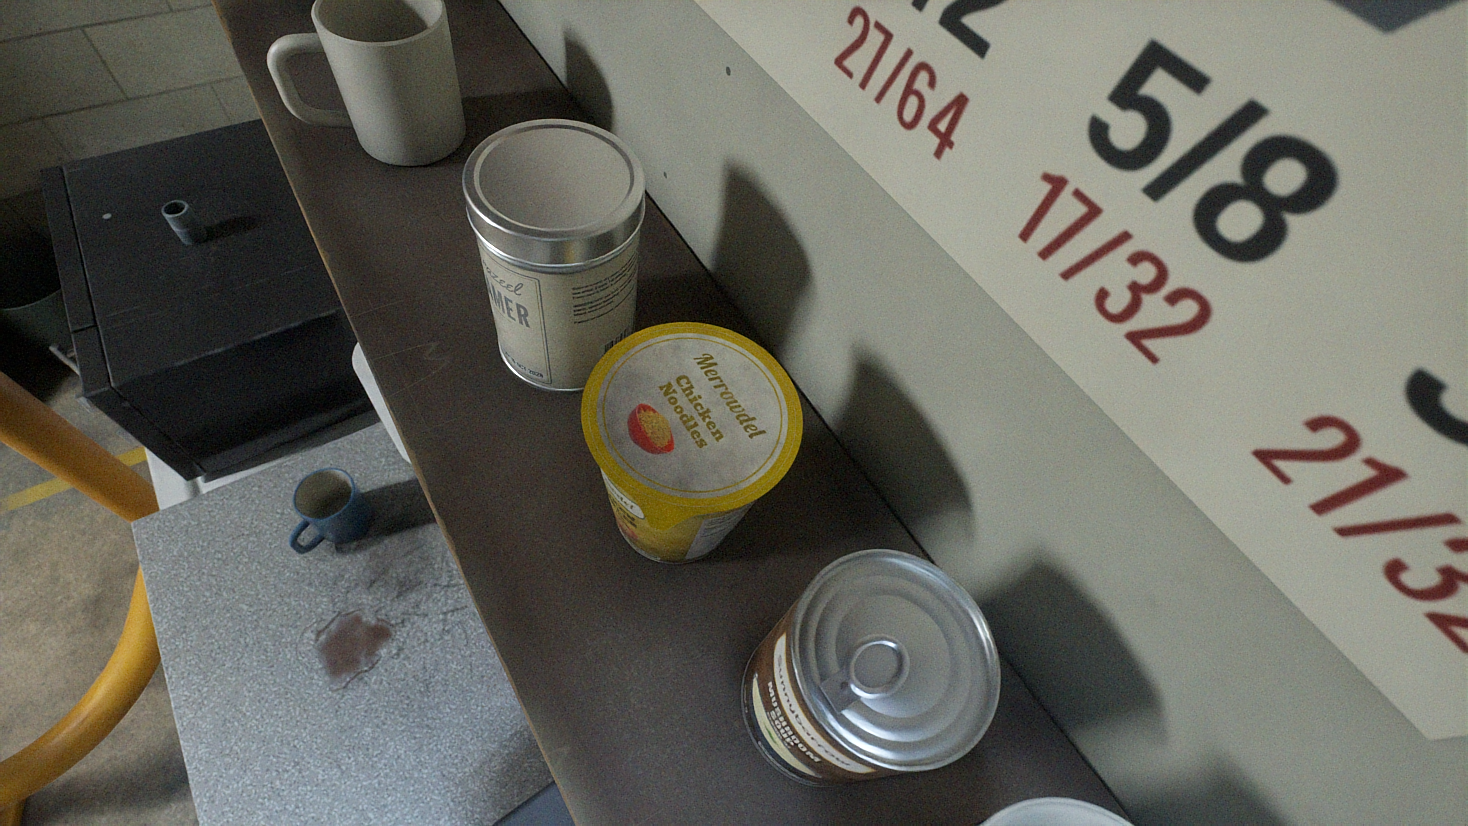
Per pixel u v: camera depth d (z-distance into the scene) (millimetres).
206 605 923
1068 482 275
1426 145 148
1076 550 286
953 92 246
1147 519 250
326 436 1139
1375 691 204
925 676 240
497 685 916
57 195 1004
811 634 244
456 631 947
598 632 337
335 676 896
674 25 389
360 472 1053
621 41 452
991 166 245
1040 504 293
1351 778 221
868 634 246
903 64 260
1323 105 160
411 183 484
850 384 382
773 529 377
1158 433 230
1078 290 235
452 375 405
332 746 854
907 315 319
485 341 420
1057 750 332
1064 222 229
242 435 1038
